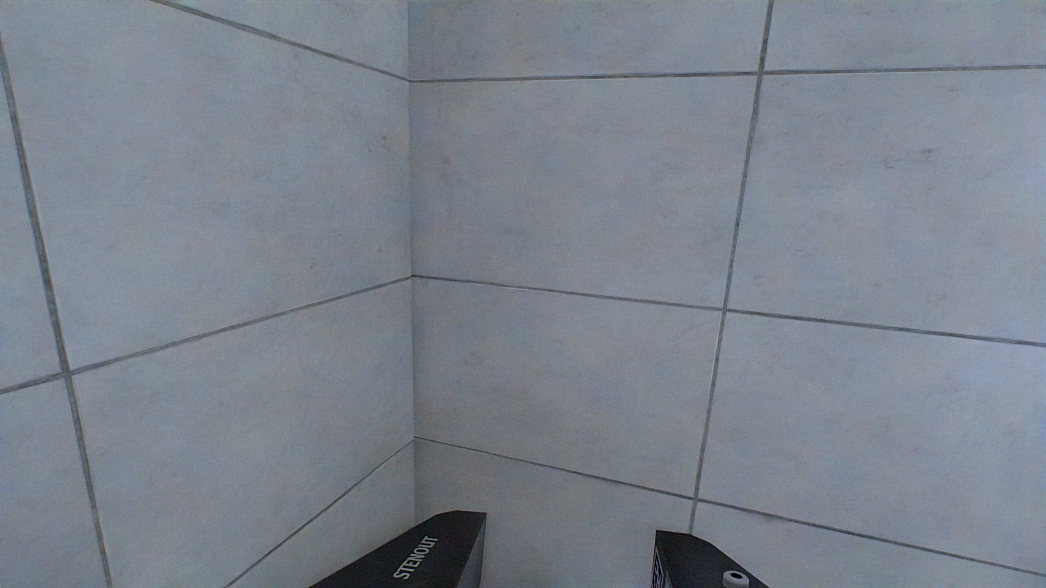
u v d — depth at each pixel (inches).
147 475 12.02
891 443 16.81
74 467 10.58
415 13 18.63
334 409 17.78
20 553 9.92
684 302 17.91
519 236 19.32
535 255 19.30
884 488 17.20
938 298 15.42
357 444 19.26
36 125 9.25
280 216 14.51
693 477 19.31
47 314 9.80
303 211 15.27
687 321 18.02
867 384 16.62
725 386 18.14
